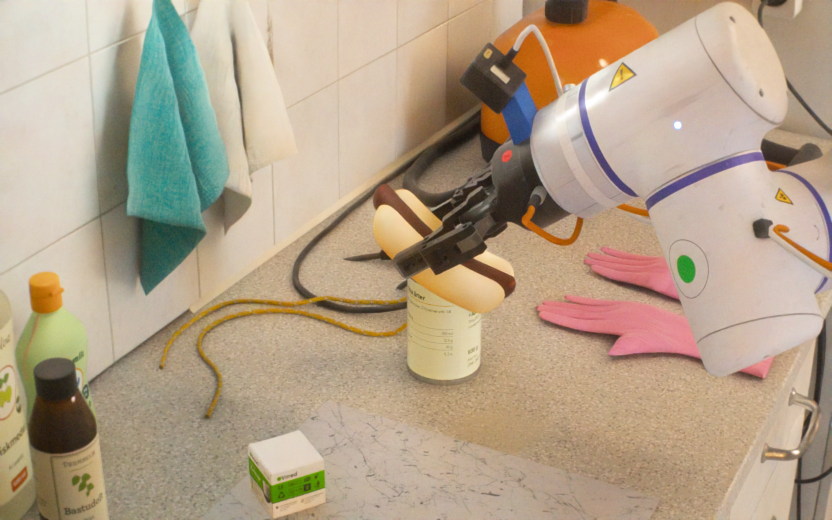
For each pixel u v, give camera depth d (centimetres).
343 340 138.9
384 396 129.6
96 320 128.4
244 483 115.7
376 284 150.4
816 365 212.0
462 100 197.3
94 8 118.6
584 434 124.8
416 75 181.9
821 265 97.7
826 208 103.9
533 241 161.7
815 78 195.1
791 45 194.8
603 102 104.2
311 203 162.9
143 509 111.8
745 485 136.6
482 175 121.6
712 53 98.6
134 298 133.6
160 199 125.9
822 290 107.1
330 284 150.0
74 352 113.0
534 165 109.3
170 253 131.0
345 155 168.3
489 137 177.0
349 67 164.6
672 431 125.6
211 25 131.1
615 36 173.9
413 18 177.6
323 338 139.2
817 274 104.0
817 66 194.2
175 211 126.4
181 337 138.3
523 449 122.3
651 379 134.0
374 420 125.5
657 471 119.7
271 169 152.9
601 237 163.4
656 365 136.5
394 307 142.7
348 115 166.9
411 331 131.3
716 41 98.5
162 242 130.5
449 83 192.0
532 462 120.2
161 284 137.5
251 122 134.9
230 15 133.2
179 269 140.0
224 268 148.0
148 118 123.2
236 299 145.1
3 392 104.8
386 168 179.2
